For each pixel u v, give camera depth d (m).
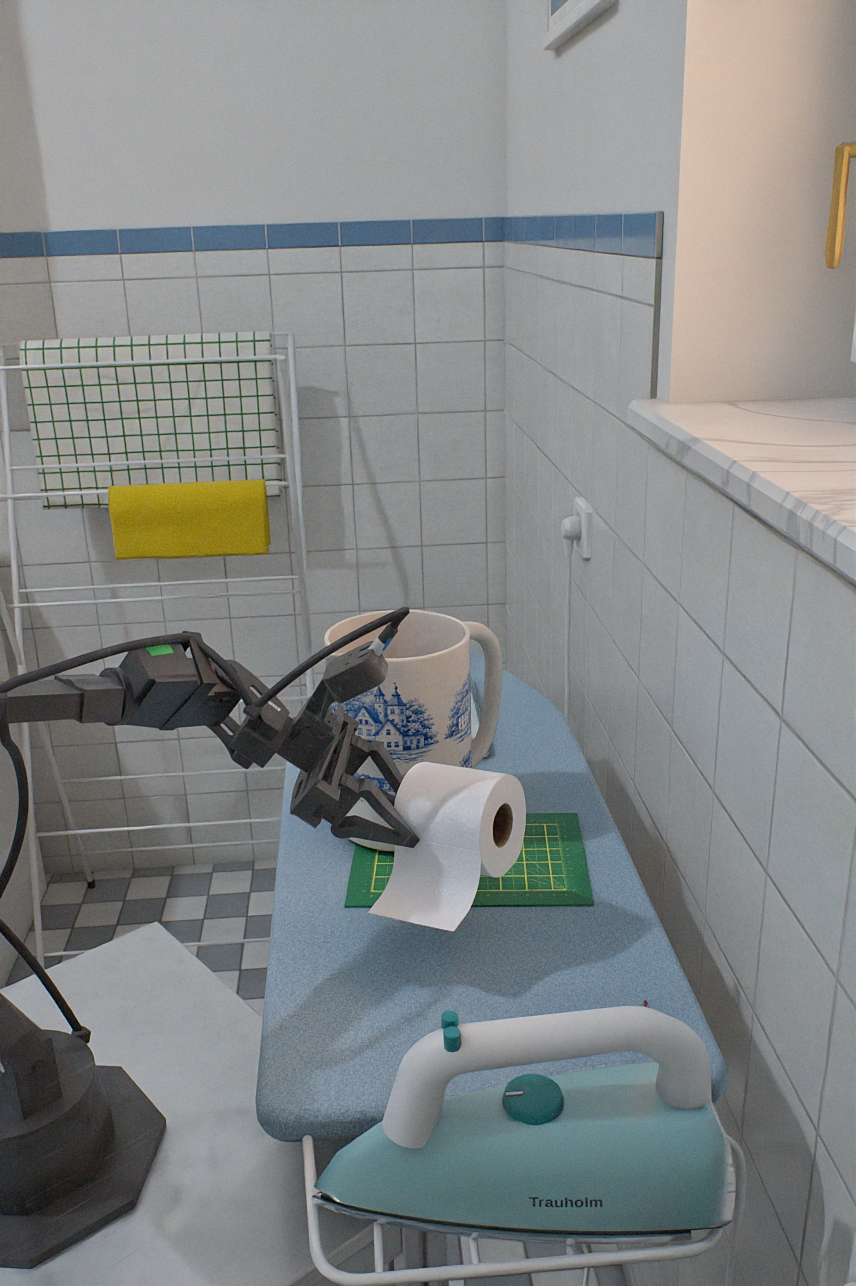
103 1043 1.050
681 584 1.195
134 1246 0.838
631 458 1.377
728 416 1.145
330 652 0.903
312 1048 0.896
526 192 2.067
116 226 2.270
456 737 1.135
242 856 2.809
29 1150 0.843
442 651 1.092
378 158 2.263
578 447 1.690
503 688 1.569
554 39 1.639
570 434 1.745
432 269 2.341
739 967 1.072
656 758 1.337
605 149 1.452
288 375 2.395
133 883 2.734
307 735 0.945
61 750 2.667
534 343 2.026
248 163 2.247
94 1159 0.891
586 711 1.740
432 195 2.296
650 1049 0.731
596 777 1.692
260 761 0.936
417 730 1.105
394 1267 0.907
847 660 0.798
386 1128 0.746
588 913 1.058
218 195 2.264
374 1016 0.930
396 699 1.090
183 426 2.292
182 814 2.754
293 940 1.032
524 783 1.304
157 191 2.252
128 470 2.316
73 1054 0.918
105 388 2.251
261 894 2.674
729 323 1.205
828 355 1.226
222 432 2.303
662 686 1.293
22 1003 1.108
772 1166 1.009
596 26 1.462
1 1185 0.847
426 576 2.582
